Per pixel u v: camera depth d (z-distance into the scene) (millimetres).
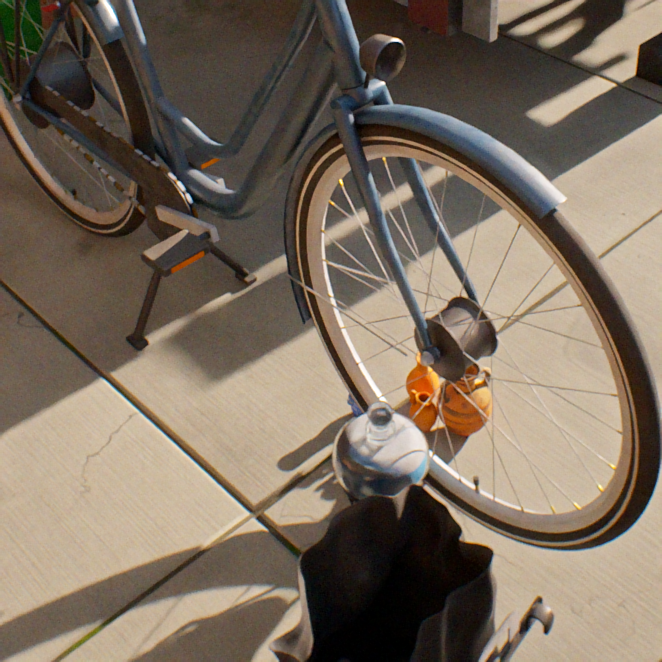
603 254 2497
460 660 1460
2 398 2181
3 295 2427
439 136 1540
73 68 2413
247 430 2099
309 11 1667
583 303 1475
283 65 1770
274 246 2540
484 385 2048
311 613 1513
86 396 2180
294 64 3208
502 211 2626
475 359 1706
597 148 2828
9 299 2416
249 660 1723
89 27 2176
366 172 1662
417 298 2387
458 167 1547
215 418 2126
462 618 1444
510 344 2266
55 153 2867
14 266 2505
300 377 2207
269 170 1895
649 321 2310
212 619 1781
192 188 2123
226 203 2047
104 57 2196
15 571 1863
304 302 2010
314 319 1980
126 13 2076
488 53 3233
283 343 2286
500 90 3066
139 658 1730
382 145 1659
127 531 1922
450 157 1545
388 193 2694
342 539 1520
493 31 2592
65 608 1804
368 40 1591
